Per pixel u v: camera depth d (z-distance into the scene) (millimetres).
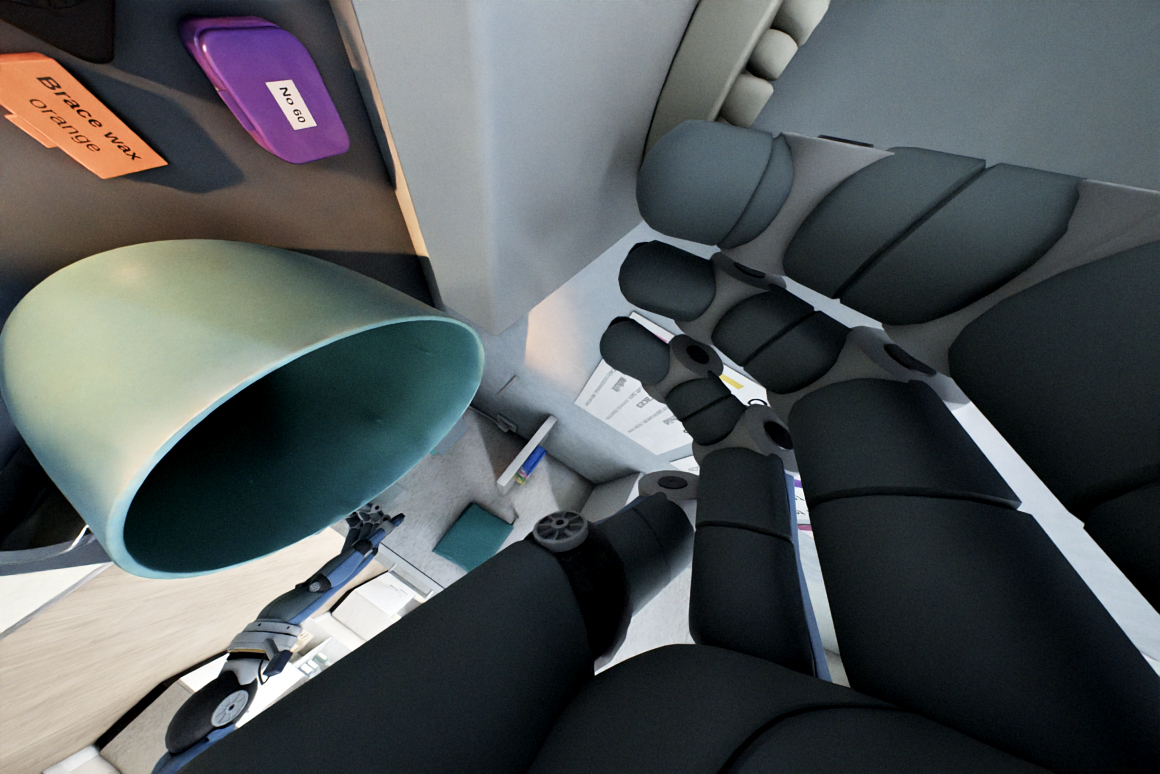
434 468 888
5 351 151
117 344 141
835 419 57
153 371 136
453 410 417
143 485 212
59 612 990
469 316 77
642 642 788
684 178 54
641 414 453
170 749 357
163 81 186
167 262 174
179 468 246
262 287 176
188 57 188
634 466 654
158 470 232
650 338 100
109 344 141
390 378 414
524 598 56
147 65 179
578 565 67
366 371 408
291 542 256
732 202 54
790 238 56
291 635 462
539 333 430
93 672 1256
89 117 169
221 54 182
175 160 208
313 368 383
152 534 184
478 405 991
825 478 53
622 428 528
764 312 74
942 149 131
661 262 80
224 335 148
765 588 57
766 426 87
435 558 770
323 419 371
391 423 402
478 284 63
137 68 177
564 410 614
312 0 215
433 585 741
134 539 168
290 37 201
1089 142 113
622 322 106
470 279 63
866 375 60
